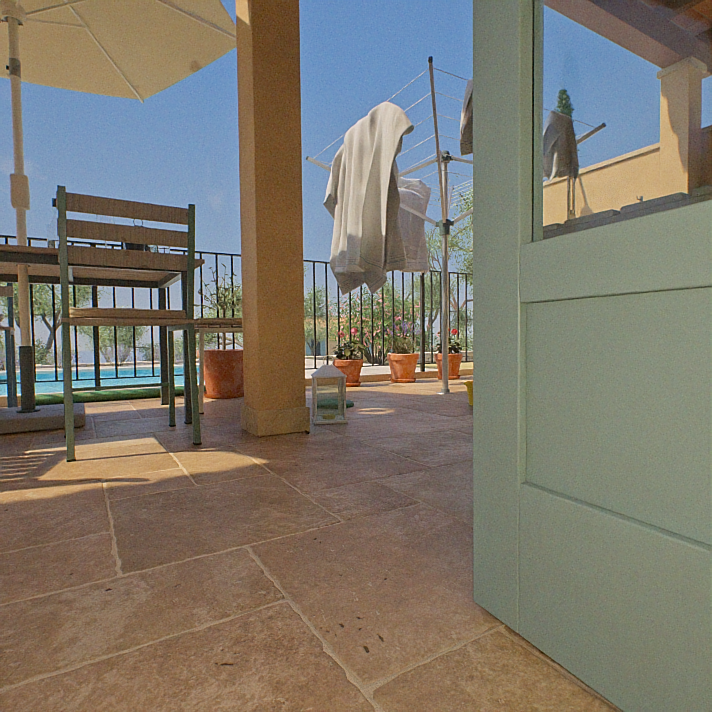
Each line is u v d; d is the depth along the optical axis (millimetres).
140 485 1229
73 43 2607
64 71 2761
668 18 3293
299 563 793
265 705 486
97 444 1719
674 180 3534
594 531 484
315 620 632
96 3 2367
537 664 543
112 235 1556
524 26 557
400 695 498
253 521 977
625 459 464
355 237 2726
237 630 612
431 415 2273
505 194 582
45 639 598
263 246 1813
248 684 516
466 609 654
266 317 1827
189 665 548
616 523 462
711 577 388
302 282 1901
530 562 562
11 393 2313
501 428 599
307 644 583
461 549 838
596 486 494
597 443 491
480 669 536
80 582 739
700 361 402
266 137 1806
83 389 1858
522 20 556
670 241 409
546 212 4755
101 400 2915
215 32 2435
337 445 1660
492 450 615
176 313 1729
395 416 2255
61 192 1442
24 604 679
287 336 1874
